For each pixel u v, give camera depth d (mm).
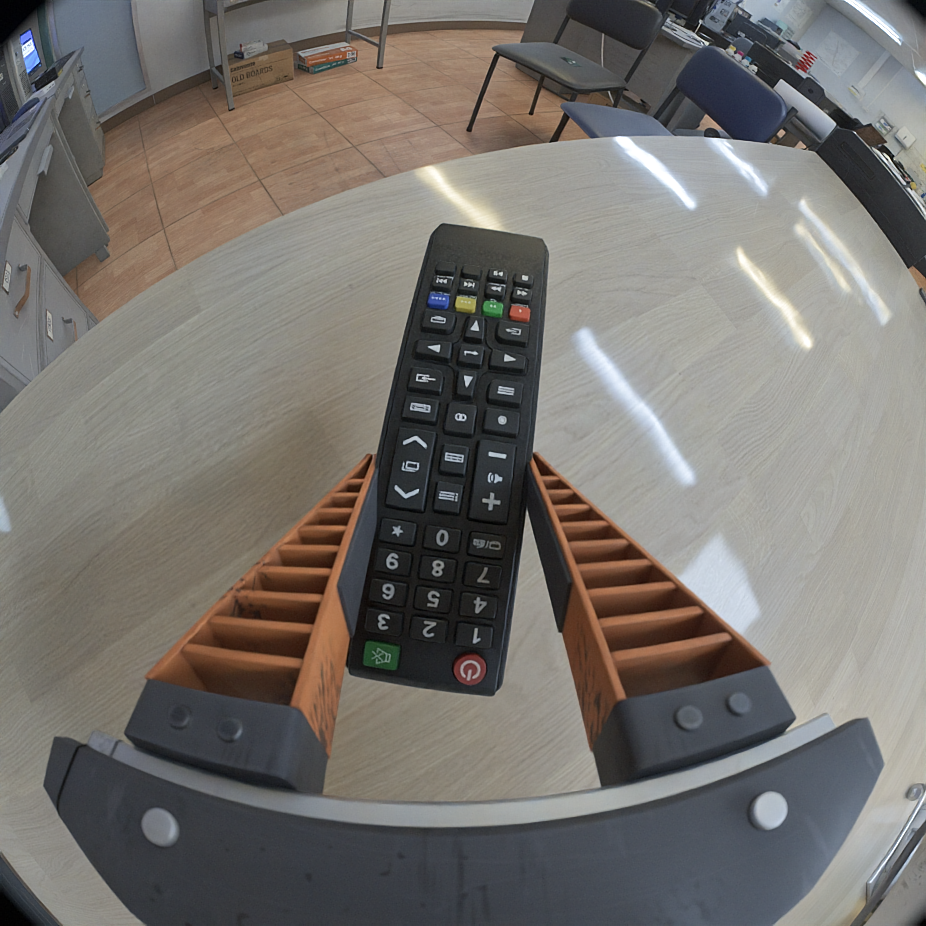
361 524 102
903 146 2440
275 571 82
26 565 149
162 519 181
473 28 1993
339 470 208
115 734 140
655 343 271
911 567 292
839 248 439
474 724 187
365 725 177
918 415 377
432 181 276
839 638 244
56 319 461
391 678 113
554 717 194
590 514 108
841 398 317
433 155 1379
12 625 135
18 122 266
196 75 1293
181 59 1113
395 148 1359
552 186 300
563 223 288
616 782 51
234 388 207
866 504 289
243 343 215
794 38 2533
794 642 234
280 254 235
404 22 1724
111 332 198
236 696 66
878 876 161
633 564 86
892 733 234
